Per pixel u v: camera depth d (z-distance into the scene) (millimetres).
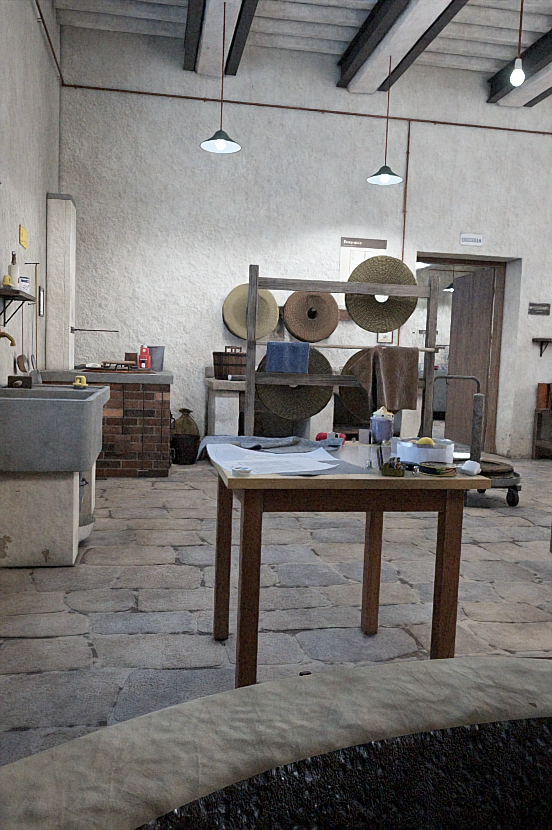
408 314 4951
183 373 6795
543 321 7403
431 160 7035
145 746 729
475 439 5017
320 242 6914
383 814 737
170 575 3115
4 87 4062
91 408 3098
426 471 1838
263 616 2662
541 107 7185
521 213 7252
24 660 2217
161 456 5500
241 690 858
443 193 7087
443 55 6689
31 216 5048
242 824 672
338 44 6497
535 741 819
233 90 6638
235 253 6780
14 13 4295
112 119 6473
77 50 6367
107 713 1909
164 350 6743
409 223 7053
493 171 7158
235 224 6755
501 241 7241
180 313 6738
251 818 679
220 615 2420
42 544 3158
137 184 6564
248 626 1786
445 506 1857
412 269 7102
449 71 6984
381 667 937
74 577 3043
